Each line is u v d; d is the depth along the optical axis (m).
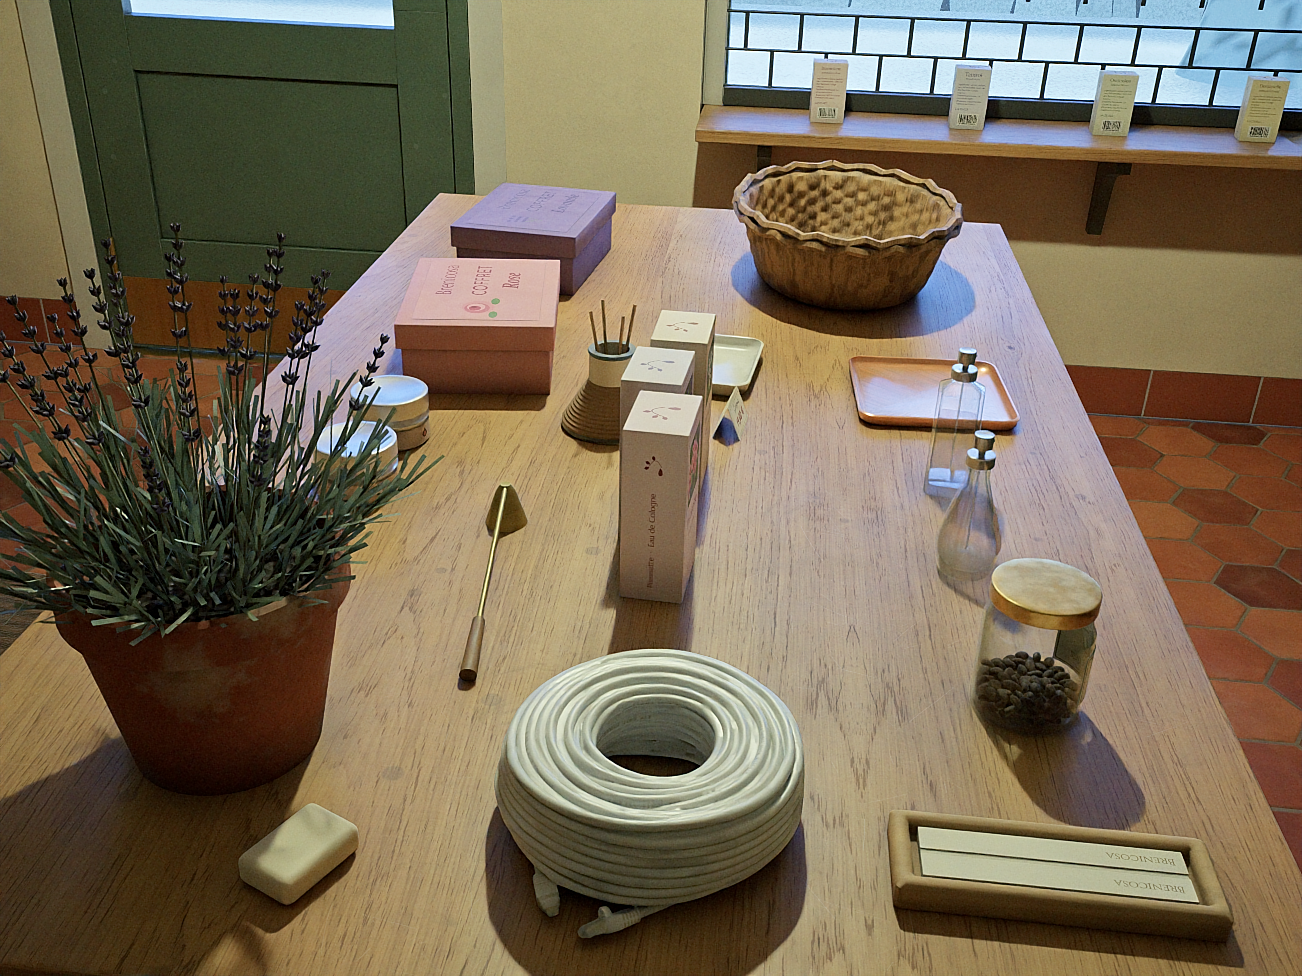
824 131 2.751
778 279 1.501
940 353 1.383
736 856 0.669
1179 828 0.746
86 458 2.813
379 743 0.792
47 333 3.357
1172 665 0.888
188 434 0.637
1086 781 0.779
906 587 0.966
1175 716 0.838
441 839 0.721
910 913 0.682
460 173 3.043
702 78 2.932
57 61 3.022
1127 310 3.034
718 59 2.915
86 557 0.680
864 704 0.839
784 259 1.469
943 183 2.943
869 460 1.152
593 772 0.691
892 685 0.858
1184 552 2.582
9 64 3.043
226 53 2.974
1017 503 1.088
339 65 2.959
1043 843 0.710
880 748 0.800
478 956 0.649
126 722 0.724
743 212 1.499
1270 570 2.529
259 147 3.078
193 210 3.167
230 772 0.739
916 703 0.842
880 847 0.725
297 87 3.003
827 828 0.737
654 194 3.023
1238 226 2.920
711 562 0.990
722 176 2.987
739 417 1.195
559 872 0.676
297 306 0.646
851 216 1.693
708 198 3.014
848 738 0.808
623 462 0.892
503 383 1.252
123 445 0.784
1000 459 1.161
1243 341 3.040
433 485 1.088
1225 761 0.800
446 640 0.889
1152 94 2.869
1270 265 2.953
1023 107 2.889
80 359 3.288
